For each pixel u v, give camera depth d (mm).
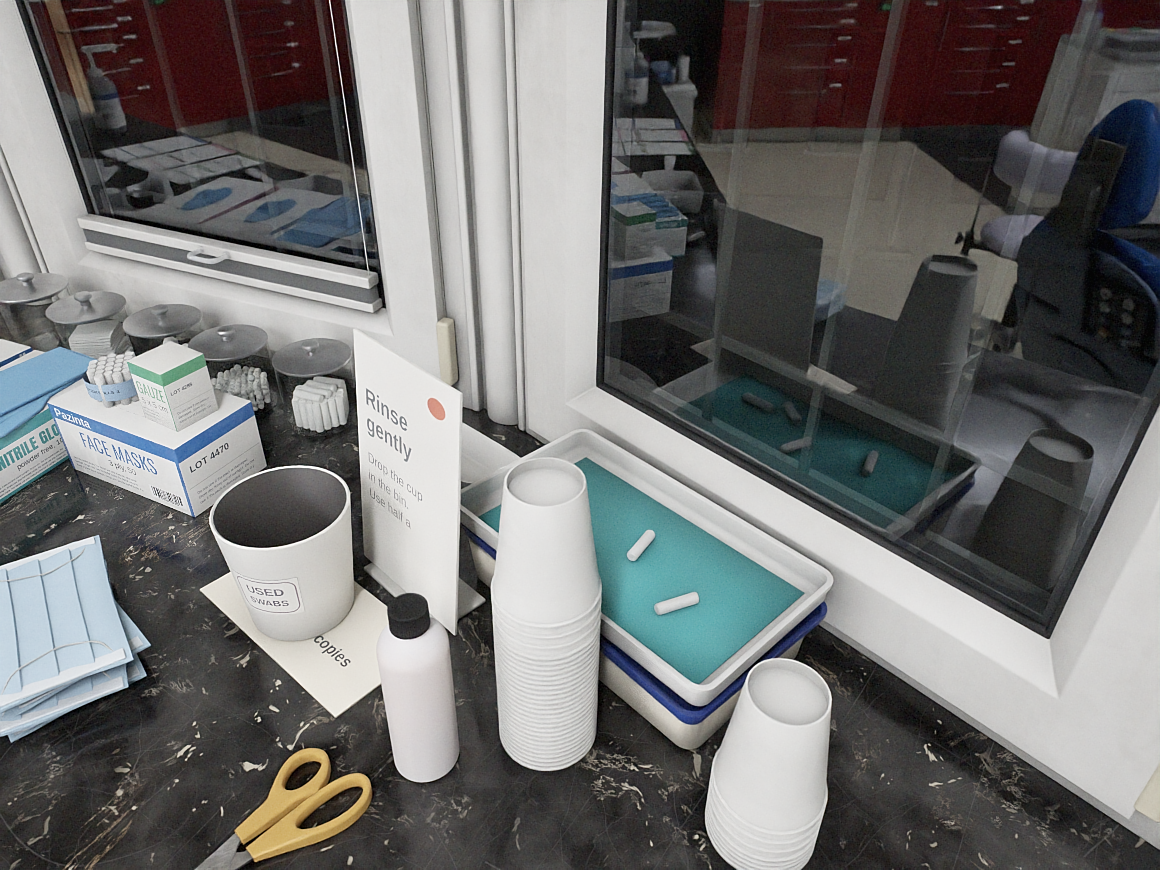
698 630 690
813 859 611
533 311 913
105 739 688
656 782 658
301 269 1064
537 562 553
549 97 770
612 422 890
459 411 659
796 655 756
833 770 670
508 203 910
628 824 630
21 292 1144
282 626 754
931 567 683
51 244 1227
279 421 1070
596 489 843
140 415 915
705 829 628
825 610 715
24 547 874
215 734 691
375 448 776
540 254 866
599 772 665
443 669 602
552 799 646
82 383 1006
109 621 733
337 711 707
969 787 660
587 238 825
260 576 711
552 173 806
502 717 660
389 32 851
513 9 792
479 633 781
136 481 932
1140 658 557
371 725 698
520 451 1022
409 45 850
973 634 652
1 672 688
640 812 638
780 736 532
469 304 1006
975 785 662
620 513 812
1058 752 630
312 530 817
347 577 772
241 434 941
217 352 1019
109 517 913
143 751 679
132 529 898
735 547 776
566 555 555
